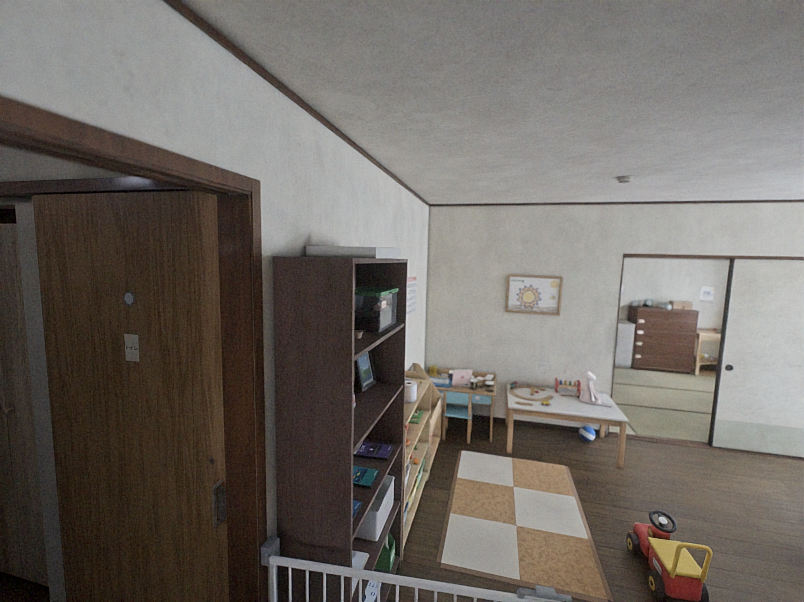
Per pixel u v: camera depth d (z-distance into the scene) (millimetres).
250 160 1175
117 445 1575
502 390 4124
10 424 1908
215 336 1397
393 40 1029
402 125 1687
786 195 3132
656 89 1282
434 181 2896
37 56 631
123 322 1500
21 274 1690
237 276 1216
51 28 648
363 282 2044
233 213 1196
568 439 3811
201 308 1400
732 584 2124
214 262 1365
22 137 630
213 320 1392
